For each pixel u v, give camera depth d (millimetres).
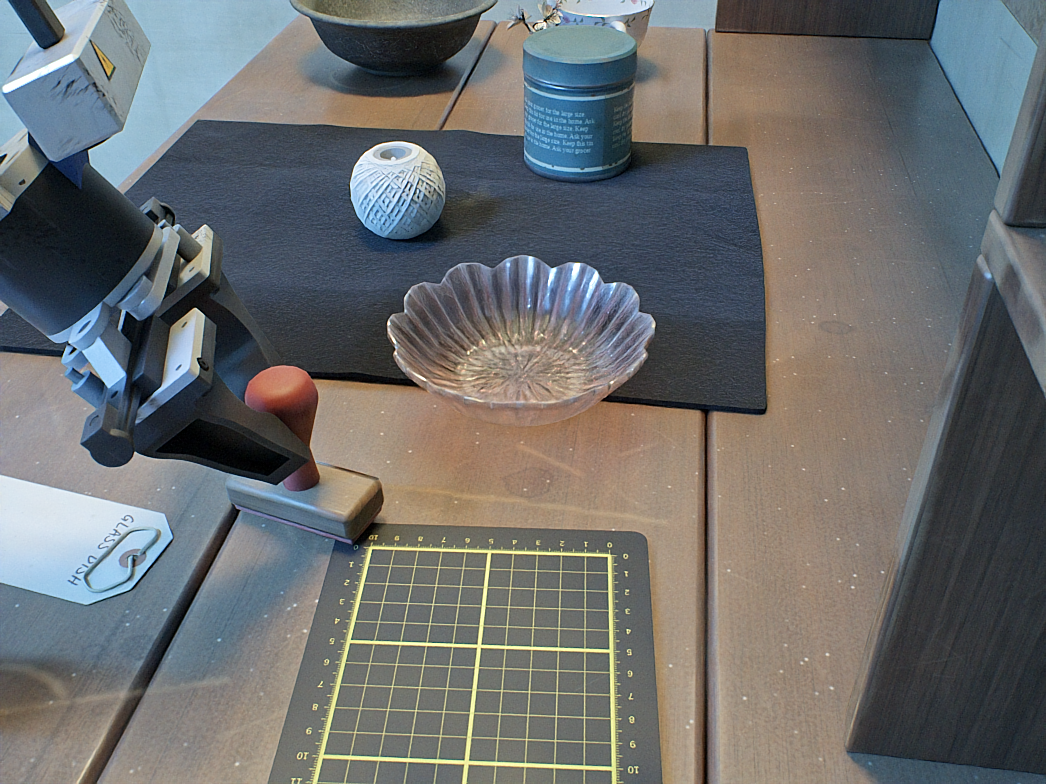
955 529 290
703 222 667
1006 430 268
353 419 510
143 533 444
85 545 439
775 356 550
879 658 325
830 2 960
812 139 783
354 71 911
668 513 454
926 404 516
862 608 409
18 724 368
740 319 572
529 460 484
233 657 392
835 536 441
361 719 365
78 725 368
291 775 348
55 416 513
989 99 779
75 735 364
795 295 601
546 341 557
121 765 355
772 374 537
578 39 701
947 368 269
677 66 917
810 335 567
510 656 387
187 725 368
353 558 429
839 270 624
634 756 353
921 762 353
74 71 294
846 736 354
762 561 430
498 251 638
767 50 948
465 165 735
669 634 400
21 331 568
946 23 921
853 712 346
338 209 685
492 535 439
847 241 653
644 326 568
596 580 418
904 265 628
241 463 397
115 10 350
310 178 723
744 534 443
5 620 407
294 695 374
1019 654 315
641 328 567
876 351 554
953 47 891
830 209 689
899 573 304
